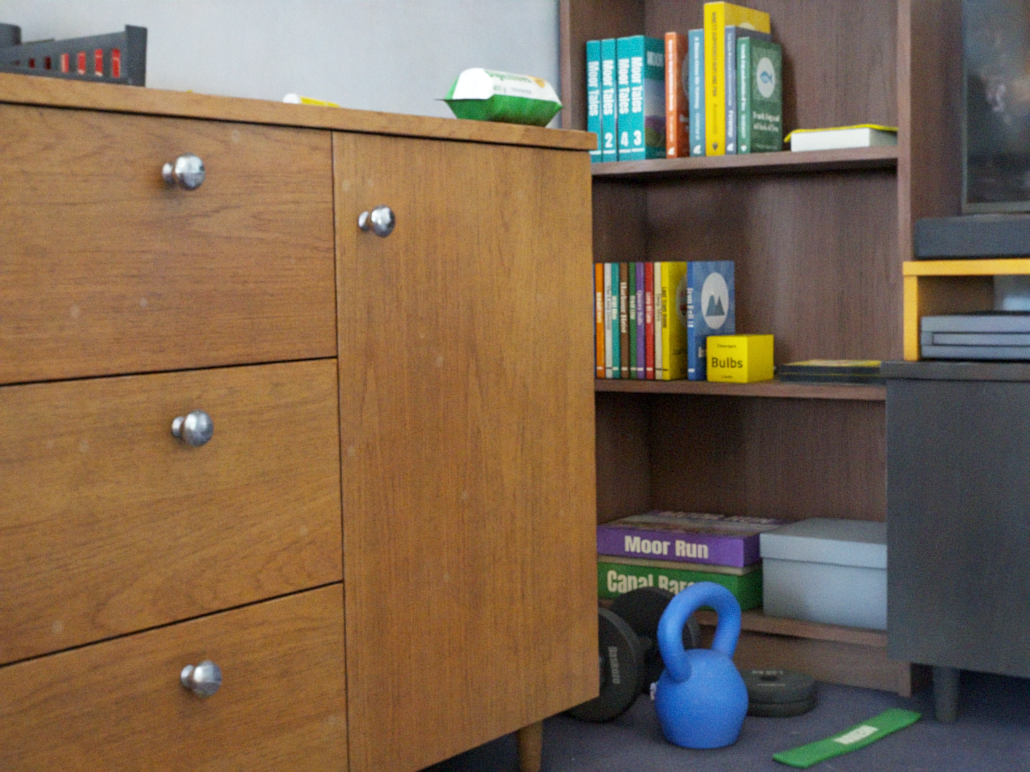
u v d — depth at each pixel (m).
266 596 1.608
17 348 1.361
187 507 1.520
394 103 2.367
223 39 2.090
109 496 1.445
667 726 2.194
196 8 2.051
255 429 1.590
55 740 1.404
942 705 2.286
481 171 1.873
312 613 1.663
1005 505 2.159
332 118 1.656
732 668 2.197
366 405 1.722
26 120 1.362
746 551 2.599
